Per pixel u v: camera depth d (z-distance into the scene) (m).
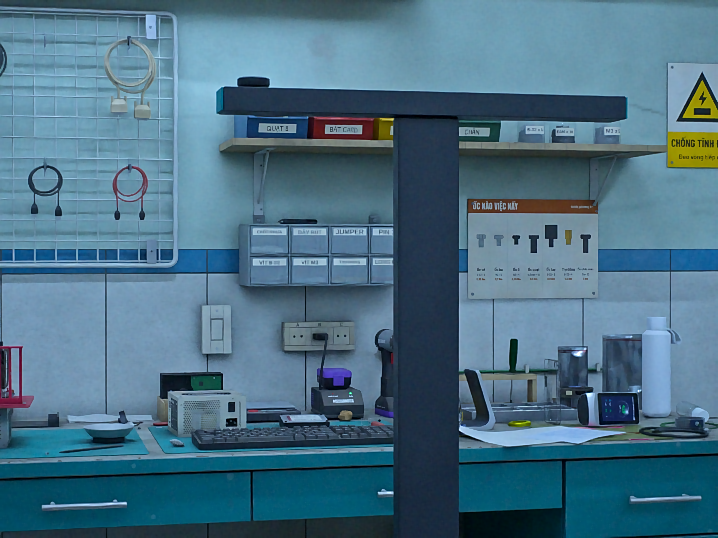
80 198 3.497
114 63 3.511
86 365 3.505
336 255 3.478
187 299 3.558
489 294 3.729
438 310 1.796
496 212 3.731
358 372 3.657
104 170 3.509
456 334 1.801
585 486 3.012
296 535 3.627
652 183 3.831
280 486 2.867
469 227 3.715
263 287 3.600
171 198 3.546
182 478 2.823
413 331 1.789
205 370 3.570
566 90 3.774
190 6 3.551
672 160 3.839
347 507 2.898
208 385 3.450
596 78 3.792
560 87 3.770
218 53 3.568
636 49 3.817
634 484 3.037
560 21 3.768
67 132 3.488
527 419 3.382
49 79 3.477
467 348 3.722
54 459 2.769
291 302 3.617
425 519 1.795
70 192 3.491
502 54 3.733
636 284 3.825
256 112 1.742
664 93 3.836
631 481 3.035
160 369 3.545
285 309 3.613
